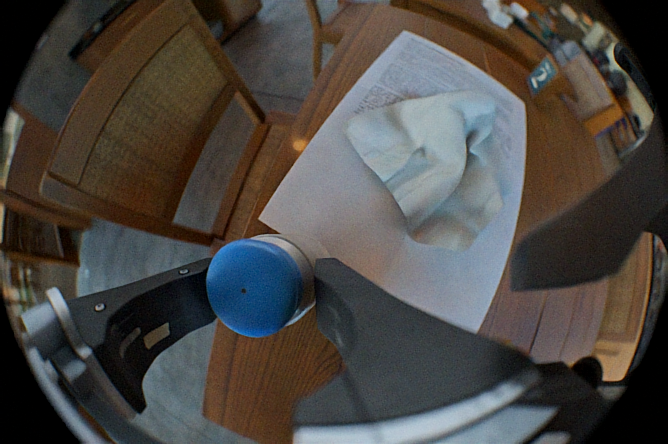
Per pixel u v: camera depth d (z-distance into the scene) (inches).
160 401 26.05
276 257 2.77
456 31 10.53
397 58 9.13
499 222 7.18
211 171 39.37
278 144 20.98
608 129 35.00
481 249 6.94
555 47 48.91
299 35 49.78
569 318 5.86
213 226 18.95
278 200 7.34
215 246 18.52
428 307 6.51
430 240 6.24
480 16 12.28
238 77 15.81
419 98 7.70
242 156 20.59
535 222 7.20
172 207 13.49
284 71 45.56
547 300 6.30
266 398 5.68
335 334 2.58
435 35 10.08
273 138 21.15
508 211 7.28
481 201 6.34
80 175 5.40
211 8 36.64
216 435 25.12
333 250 6.97
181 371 29.45
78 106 3.90
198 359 30.60
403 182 7.14
